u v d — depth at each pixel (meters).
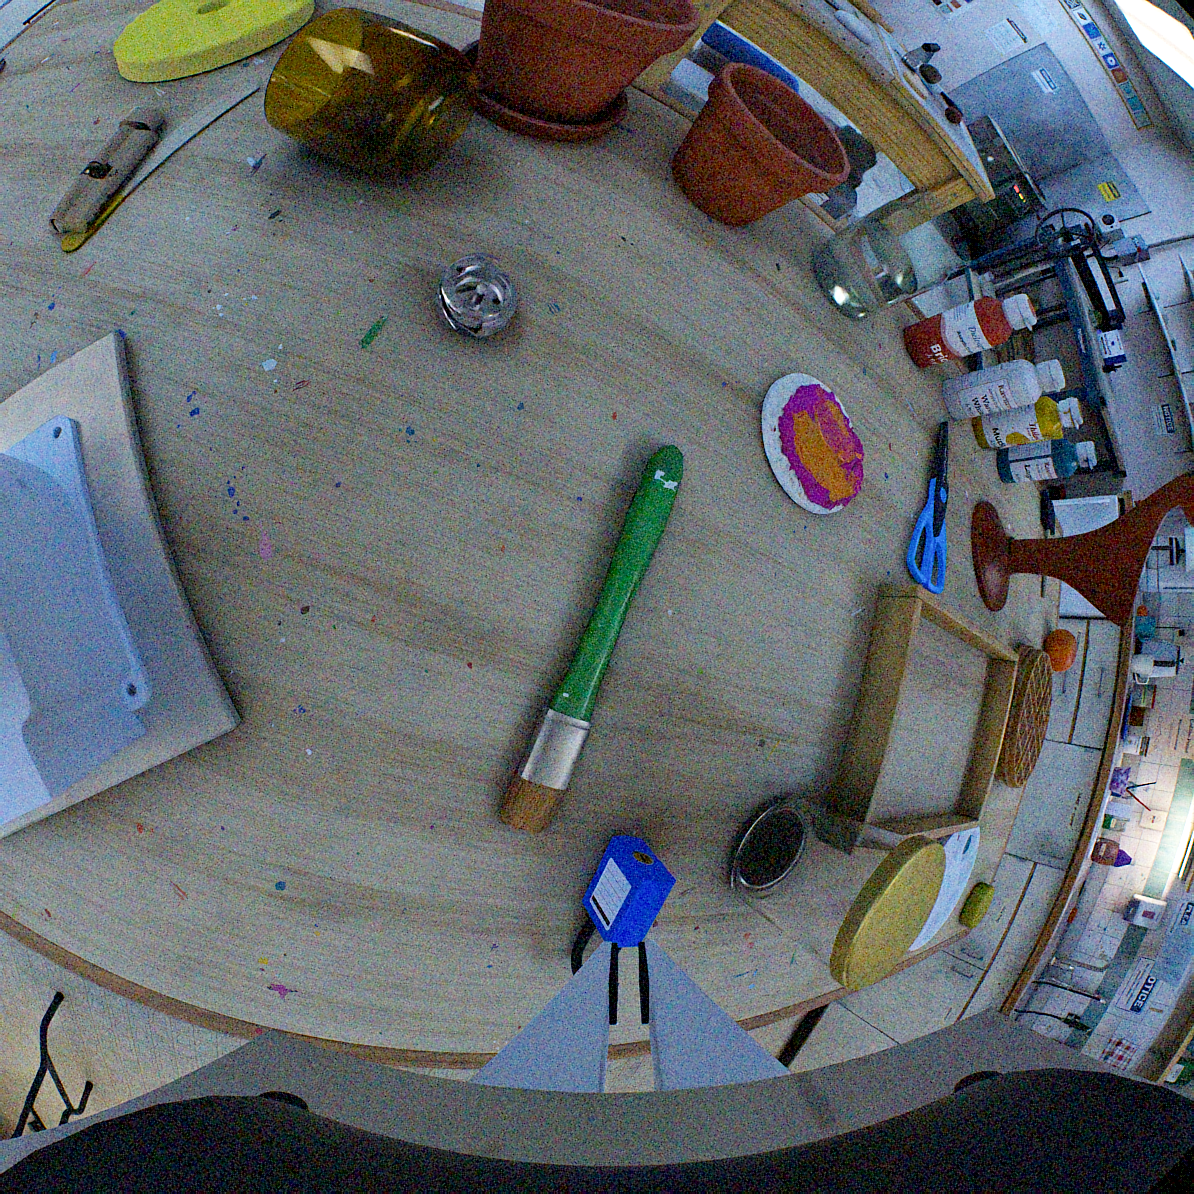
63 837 0.127
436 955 0.199
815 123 0.209
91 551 0.132
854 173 1.192
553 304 0.223
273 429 0.176
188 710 0.153
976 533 0.384
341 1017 0.176
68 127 0.095
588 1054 0.065
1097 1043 0.537
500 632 0.214
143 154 0.125
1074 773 1.066
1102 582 0.279
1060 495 1.728
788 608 0.280
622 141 0.241
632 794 0.240
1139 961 0.612
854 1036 1.294
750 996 0.284
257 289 0.169
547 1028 0.076
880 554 0.320
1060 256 1.244
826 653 0.295
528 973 0.217
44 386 0.120
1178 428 1.075
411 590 0.200
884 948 0.174
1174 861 0.700
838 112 1.832
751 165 0.206
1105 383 1.206
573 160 0.228
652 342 0.245
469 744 0.208
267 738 0.175
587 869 0.230
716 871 0.263
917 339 0.336
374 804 0.192
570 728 0.215
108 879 0.136
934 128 0.685
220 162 0.151
